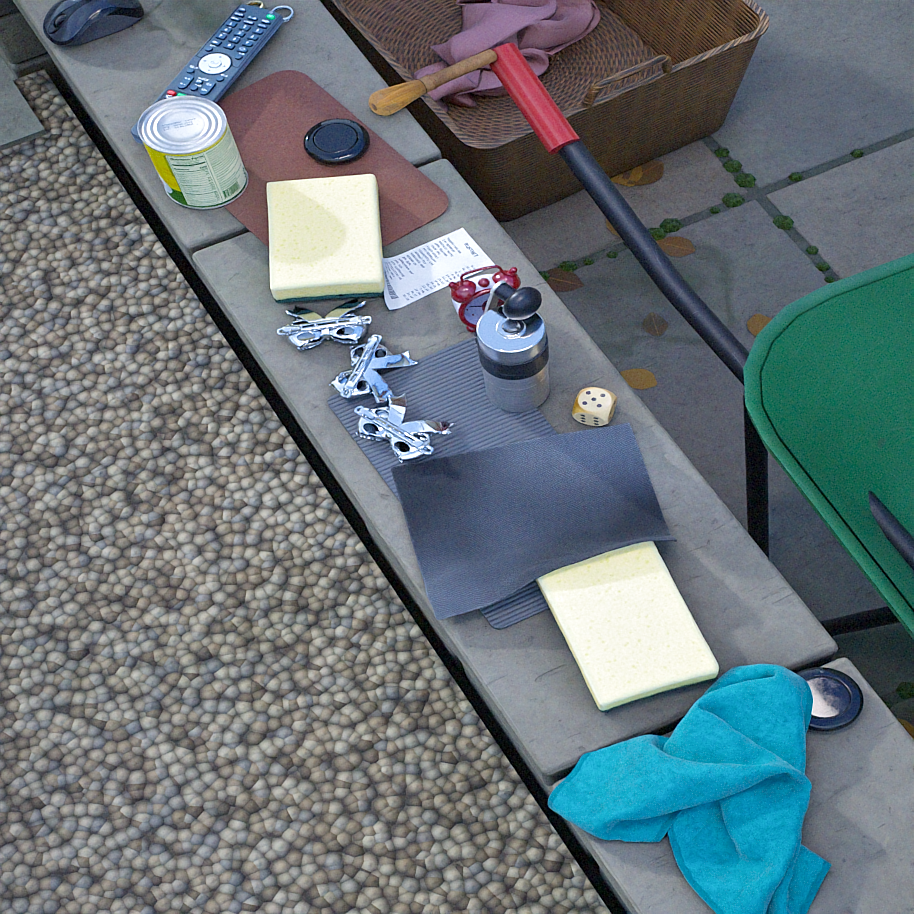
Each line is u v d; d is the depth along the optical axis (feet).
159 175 5.043
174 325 6.693
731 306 6.937
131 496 6.344
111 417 6.512
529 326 4.365
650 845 4.138
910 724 6.058
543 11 7.356
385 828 5.688
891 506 5.237
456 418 4.718
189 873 5.658
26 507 6.351
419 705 5.885
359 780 5.772
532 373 4.479
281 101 5.300
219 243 5.072
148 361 6.622
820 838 4.120
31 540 6.284
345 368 4.833
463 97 7.423
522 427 4.691
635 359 6.847
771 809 4.054
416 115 6.988
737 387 6.757
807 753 4.221
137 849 5.708
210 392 6.537
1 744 5.914
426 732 5.837
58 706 5.968
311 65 5.372
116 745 5.886
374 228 4.923
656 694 4.303
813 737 4.240
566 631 4.298
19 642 6.093
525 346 4.338
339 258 4.878
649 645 4.269
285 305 4.948
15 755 5.892
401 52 7.647
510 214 7.126
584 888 5.552
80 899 5.640
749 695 4.200
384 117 5.255
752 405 4.642
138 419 6.500
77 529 6.293
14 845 5.741
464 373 4.785
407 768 5.781
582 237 7.148
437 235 5.031
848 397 5.016
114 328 6.705
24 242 6.931
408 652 5.980
